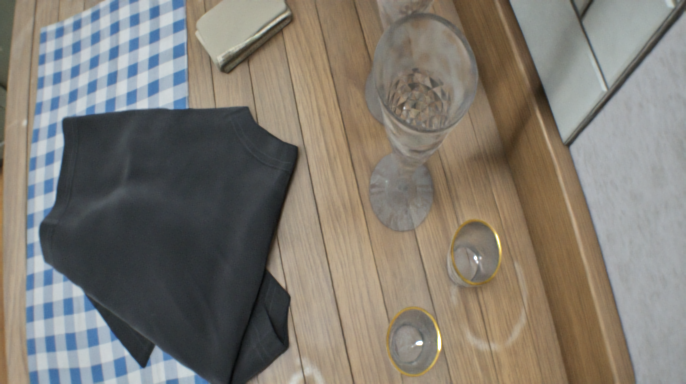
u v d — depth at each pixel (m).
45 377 0.383
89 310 0.401
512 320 0.389
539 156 0.355
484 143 0.434
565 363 0.371
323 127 0.443
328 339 0.392
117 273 0.399
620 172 0.275
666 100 0.215
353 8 0.478
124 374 0.385
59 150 0.447
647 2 0.202
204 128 0.442
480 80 0.451
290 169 0.422
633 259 0.276
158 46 0.475
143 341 0.390
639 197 0.258
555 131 0.338
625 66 0.235
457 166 0.428
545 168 0.348
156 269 0.398
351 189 0.426
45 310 0.401
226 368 0.368
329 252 0.412
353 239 0.414
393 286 0.402
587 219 0.319
